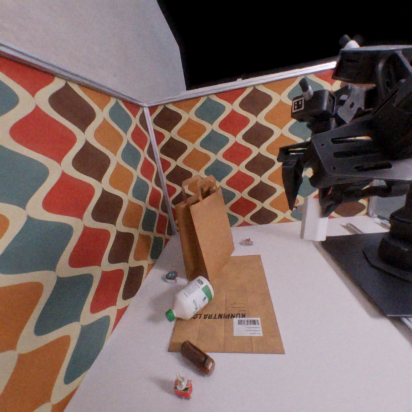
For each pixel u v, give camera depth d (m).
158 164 0.991
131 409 0.372
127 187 0.702
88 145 0.534
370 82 0.162
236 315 0.528
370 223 0.881
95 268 0.509
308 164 0.174
